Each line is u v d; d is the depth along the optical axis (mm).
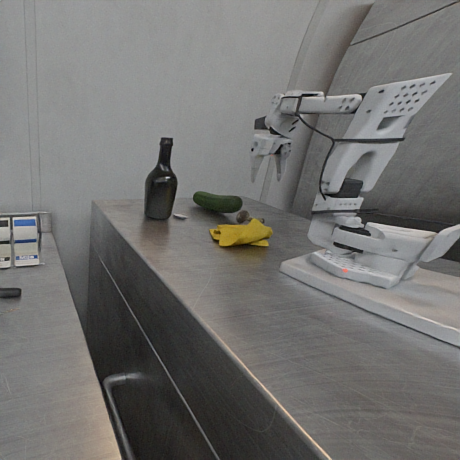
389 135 441
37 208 874
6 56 725
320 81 981
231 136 964
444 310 392
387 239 427
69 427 333
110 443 320
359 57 881
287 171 1073
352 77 888
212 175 995
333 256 478
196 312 374
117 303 665
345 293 416
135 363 576
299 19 892
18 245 723
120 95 827
